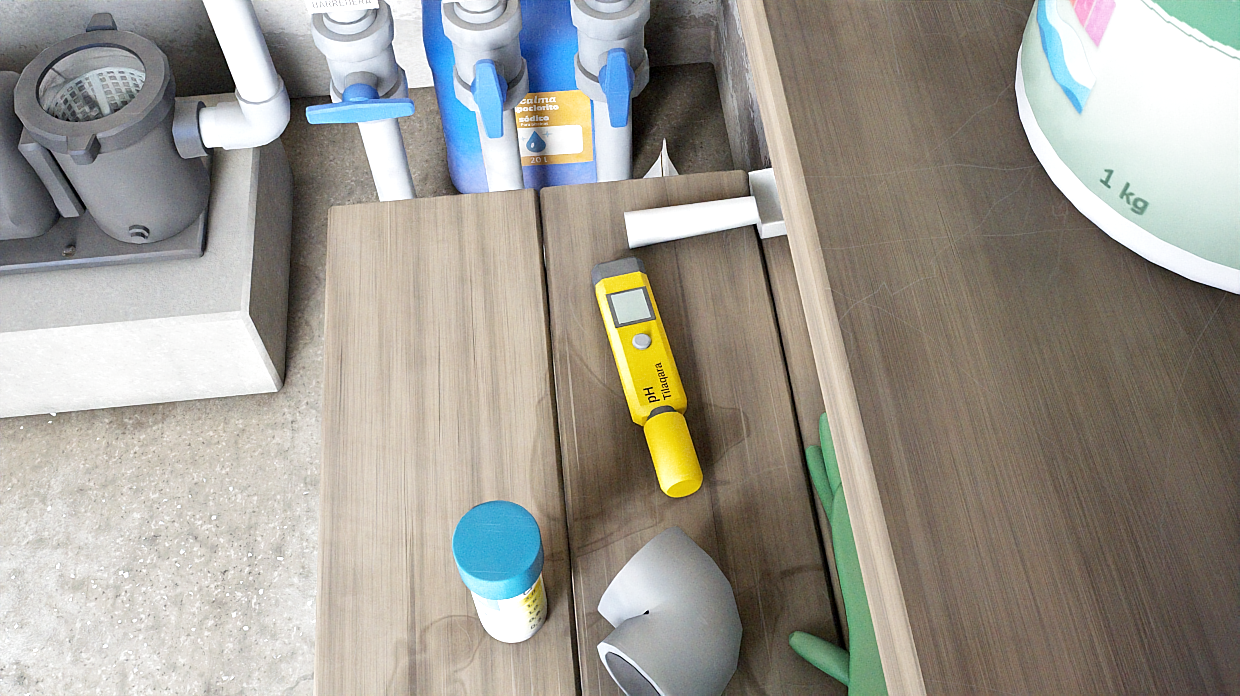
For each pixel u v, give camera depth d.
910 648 0.235
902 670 0.236
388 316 0.781
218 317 1.570
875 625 0.255
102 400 1.701
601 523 0.703
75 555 1.609
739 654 0.662
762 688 0.652
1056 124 0.280
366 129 1.546
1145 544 0.245
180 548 1.613
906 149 0.300
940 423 0.260
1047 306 0.275
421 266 0.802
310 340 1.783
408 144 1.980
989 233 0.286
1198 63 0.235
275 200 1.791
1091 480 0.252
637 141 1.977
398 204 0.829
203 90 2.005
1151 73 0.245
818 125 0.305
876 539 0.248
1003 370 0.266
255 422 1.711
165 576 1.592
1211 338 0.270
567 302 0.785
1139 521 0.247
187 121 1.509
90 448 1.693
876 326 0.273
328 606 0.679
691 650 0.602
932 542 0.245
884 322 0.273
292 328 1.794
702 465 0.722
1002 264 0.281
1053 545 0.245
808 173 0.297
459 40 1.413
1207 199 0.255
